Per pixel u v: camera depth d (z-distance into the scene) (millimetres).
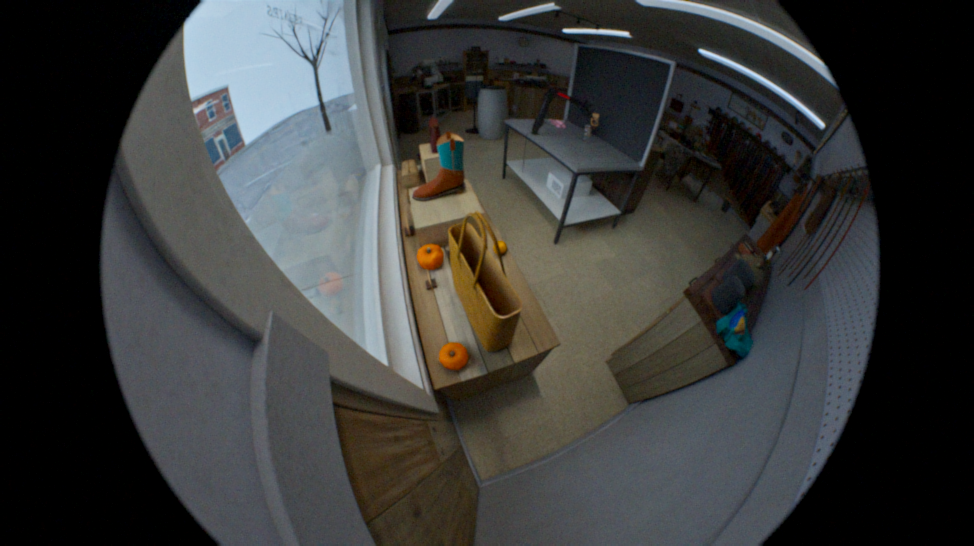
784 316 303
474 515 421
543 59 4723
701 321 606
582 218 1864
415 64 3977
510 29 3797
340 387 202
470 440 998
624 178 2016
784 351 201
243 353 81
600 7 1582
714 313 558
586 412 1088
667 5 673
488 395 1175
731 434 188
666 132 2575
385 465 203
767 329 384
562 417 1080
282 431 74
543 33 4014
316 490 66
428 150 1421
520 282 1026
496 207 2285
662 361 823
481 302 632
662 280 1728
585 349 1355
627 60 1171
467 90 3202
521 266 1796
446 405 1010
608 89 1539
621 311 1535
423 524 173
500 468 892
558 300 1600
